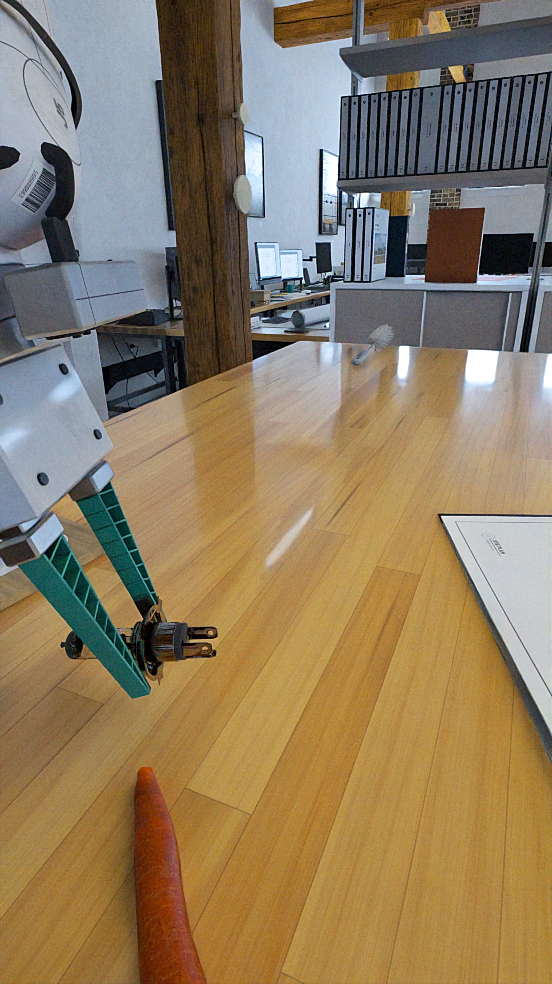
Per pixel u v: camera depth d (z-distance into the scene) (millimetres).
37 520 254
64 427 278
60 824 291
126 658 294
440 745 334
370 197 10209
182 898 242
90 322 216
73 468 274
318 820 291
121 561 328
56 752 333
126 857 275
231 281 2852
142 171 4422
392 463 765
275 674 391
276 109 6358
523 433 877
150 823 272
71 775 318
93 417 311
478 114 2034
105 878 266
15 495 234
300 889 260
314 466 759
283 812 296
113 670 290
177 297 4137
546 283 2179
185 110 2563
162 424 952
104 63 3894
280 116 6474
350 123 2210
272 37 6028
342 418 968
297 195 7245
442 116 2078
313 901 255
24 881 265
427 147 2135
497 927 244
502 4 8460
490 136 2044
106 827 289
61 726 351
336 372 1321
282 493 678
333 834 284
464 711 358
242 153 2759
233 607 465
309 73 7034
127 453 819
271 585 494
